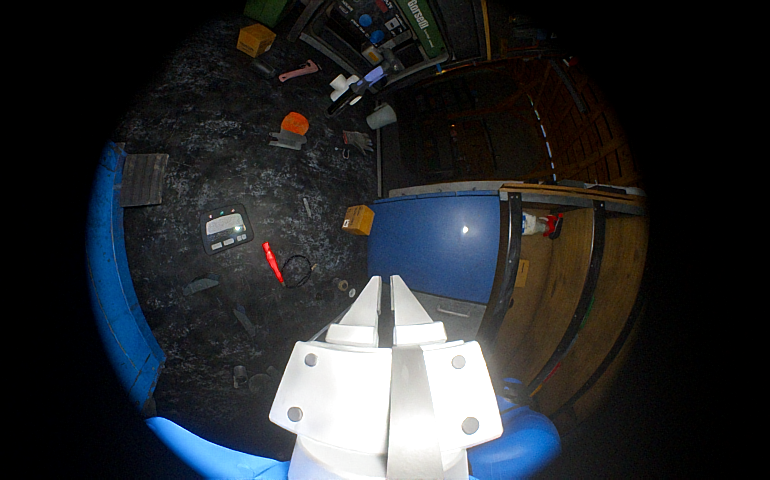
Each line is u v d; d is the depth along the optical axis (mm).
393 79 649
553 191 158
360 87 255
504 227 326
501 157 1888
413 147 2530
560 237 225
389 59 145
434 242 452
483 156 2165
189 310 135
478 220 345
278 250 343
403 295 83
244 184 243
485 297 340
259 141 241
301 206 388
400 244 542
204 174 153
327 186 454
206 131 117
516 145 1537
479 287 355
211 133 130
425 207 458
